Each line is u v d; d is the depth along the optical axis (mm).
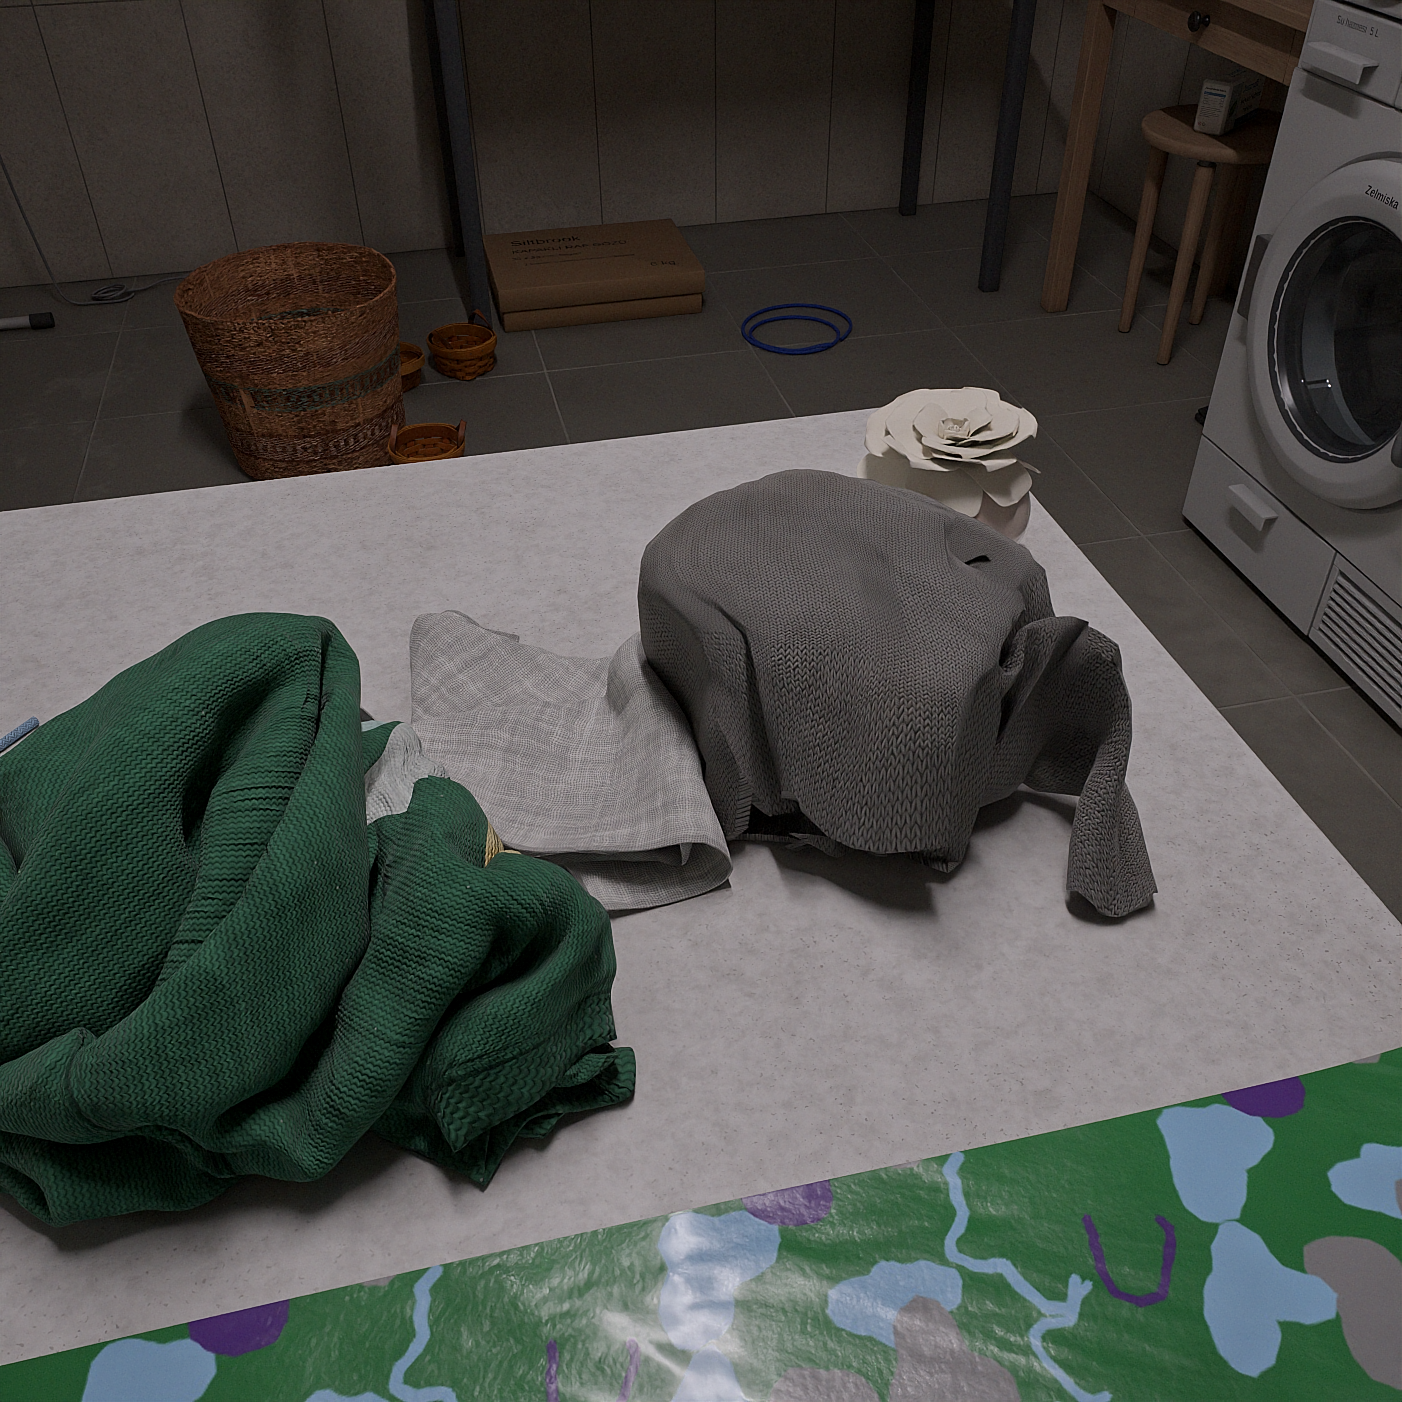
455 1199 429
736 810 532
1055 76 3441
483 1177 429
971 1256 411
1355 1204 423
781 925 519
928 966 502
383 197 3238
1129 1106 453
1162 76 3234
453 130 2600
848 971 501
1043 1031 478
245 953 397
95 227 3128
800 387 2703
